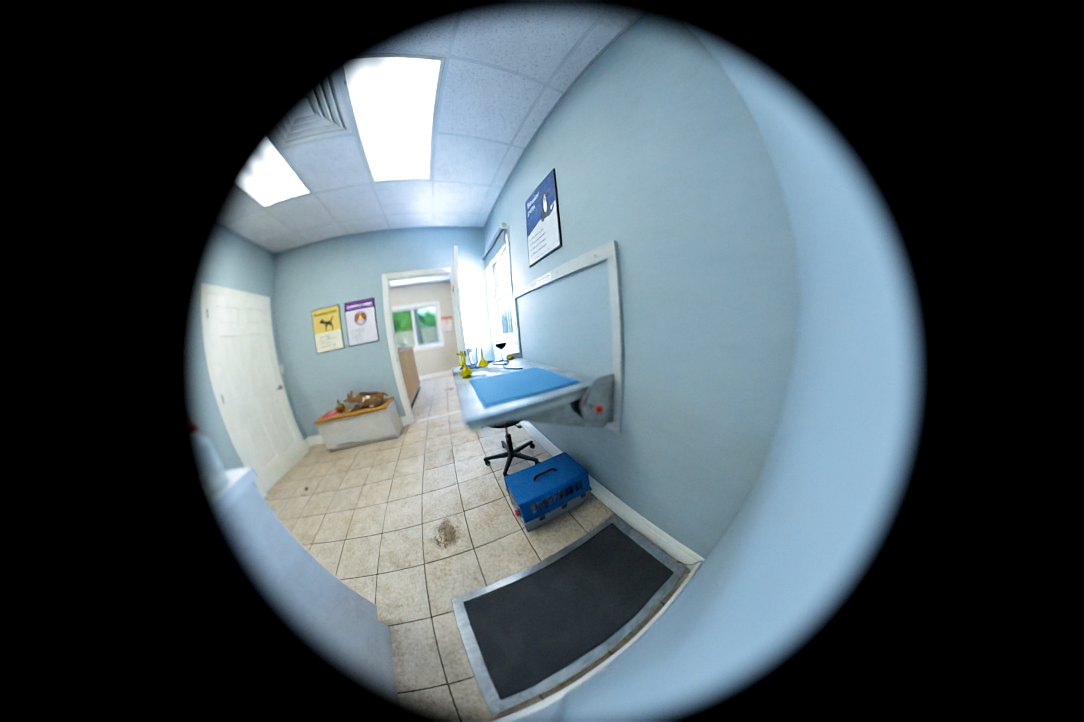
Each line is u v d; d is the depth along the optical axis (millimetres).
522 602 496
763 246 284
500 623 395
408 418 2273
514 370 1198
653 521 759
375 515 854
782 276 267
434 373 5072
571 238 917
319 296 1362
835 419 67
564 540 857
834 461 52
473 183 1386
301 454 1174
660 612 360
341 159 482
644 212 546
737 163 234
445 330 5053
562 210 916
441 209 1687
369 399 1735
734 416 444
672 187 425
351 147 446
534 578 614
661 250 546
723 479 473
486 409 635
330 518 677
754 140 159
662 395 672
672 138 333
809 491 72
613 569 626
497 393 780
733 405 445
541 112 687
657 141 377
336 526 643
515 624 396
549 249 1088
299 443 1191
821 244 85
